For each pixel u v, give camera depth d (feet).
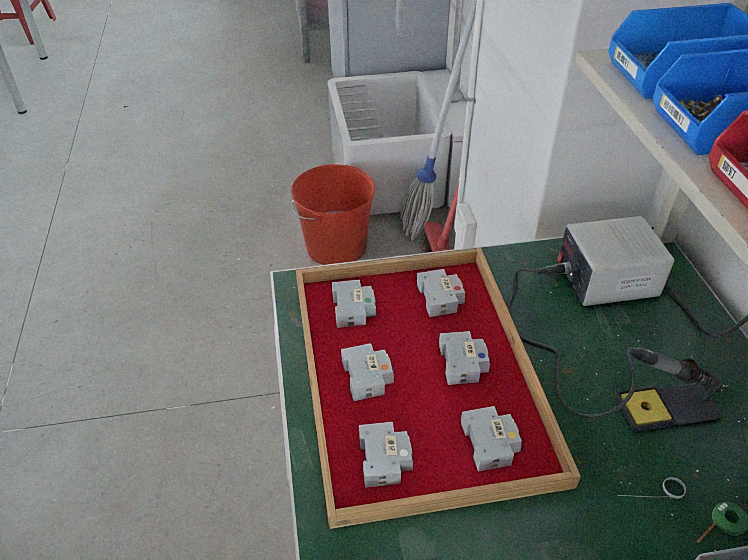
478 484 2.974
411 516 2.892
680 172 2.570
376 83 8.970
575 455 3.099
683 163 2.592
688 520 2.869
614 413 3.263
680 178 2.575
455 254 3.947
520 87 4.452
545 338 3.612
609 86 3.034
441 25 8.848
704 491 2.965
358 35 8.752
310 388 3.385
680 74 2.764
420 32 8.865
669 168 2.639
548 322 3.695
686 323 3.682
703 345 3.568
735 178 2.375
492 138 5.149
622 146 4.157
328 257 7.709
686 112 2.626
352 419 3.225
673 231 4.097
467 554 2.771
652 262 3.597
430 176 7.752
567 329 3.657
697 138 2.573
